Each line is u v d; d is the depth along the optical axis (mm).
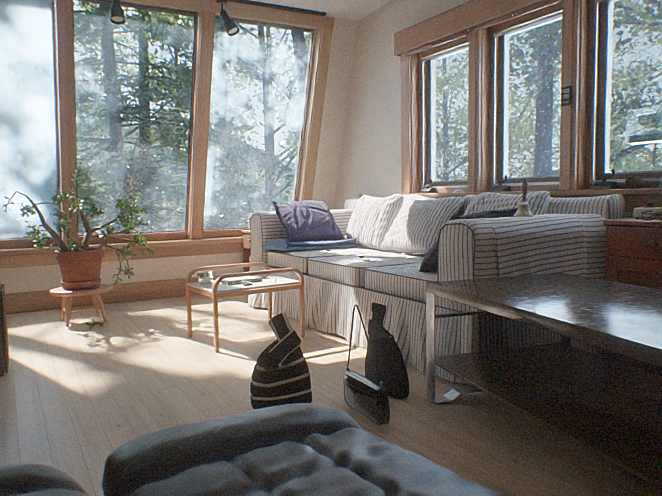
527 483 1506
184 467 724
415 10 3945
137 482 690
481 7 3325
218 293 2835
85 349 2950
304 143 4781
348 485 679
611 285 1942
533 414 1553
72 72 3706
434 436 1810
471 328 2227
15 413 2073
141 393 2263
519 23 3259
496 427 1870
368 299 2848
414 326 2517
